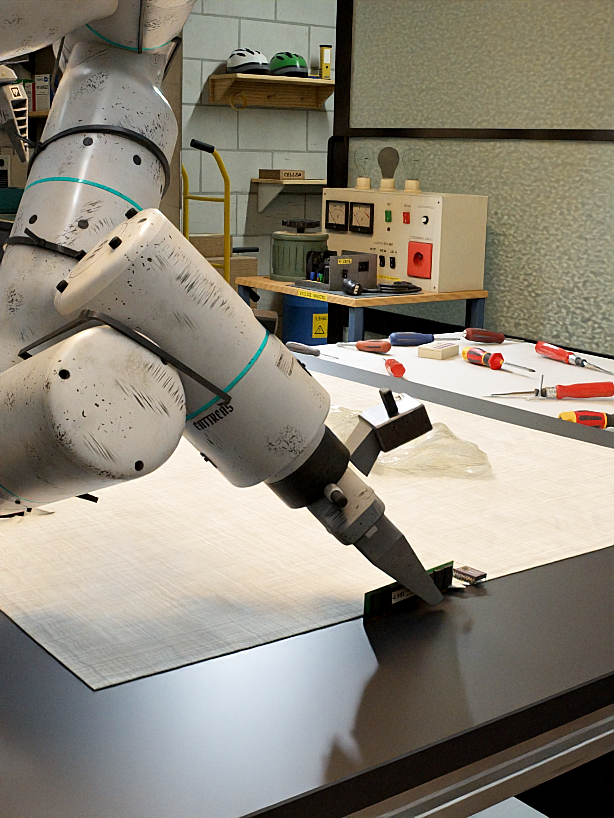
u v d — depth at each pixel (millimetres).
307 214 6456
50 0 851
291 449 808
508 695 769
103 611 888
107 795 636
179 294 765
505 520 1136
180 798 636
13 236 865
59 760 671
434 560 1019
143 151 893
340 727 721
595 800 1776
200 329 772
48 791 638
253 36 6036
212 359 778
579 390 2004
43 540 1043
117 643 831
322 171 6461
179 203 4549
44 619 869
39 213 856
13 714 724
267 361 800
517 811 1621
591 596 946
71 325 749
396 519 1131
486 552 1043
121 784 648
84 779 652
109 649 821
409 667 808
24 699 745
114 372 725
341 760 681
